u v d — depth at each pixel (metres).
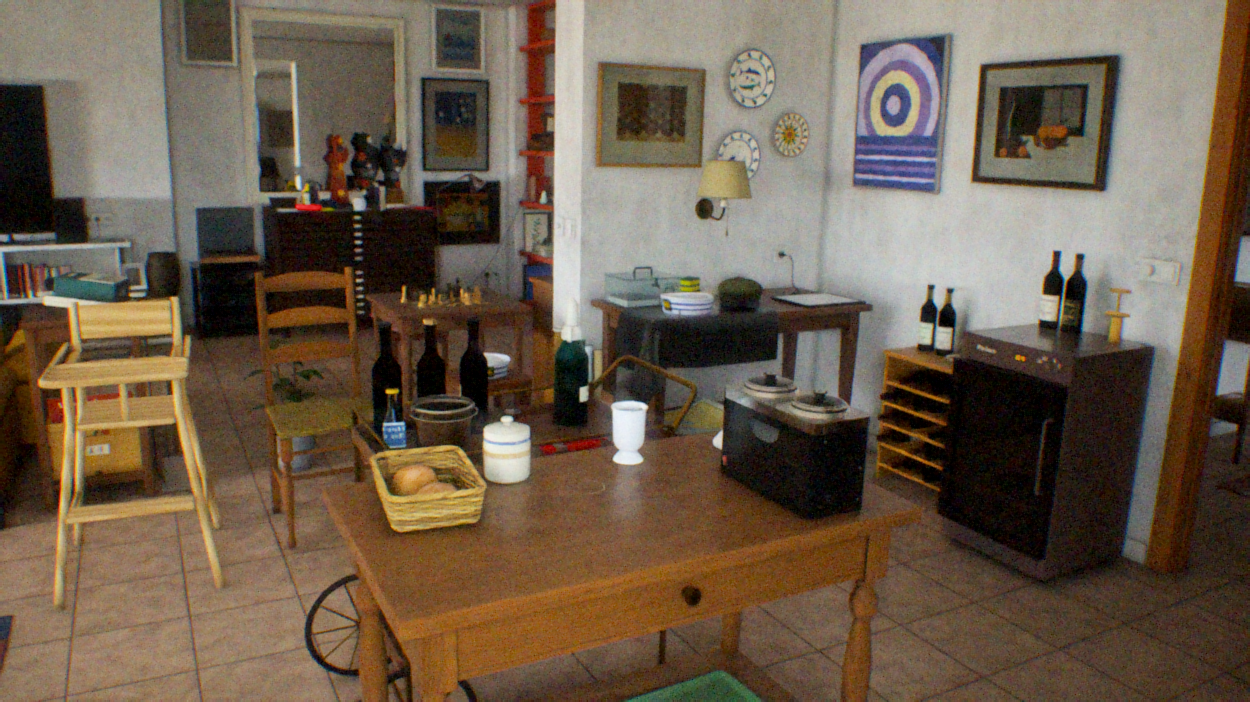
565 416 2.514
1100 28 3.379
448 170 8.042
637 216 4.343
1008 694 2.561
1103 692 2.569
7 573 3.110
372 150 7.593
